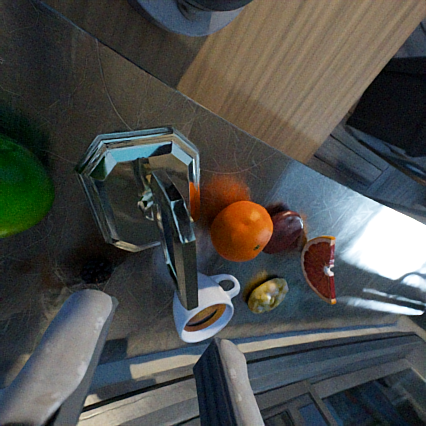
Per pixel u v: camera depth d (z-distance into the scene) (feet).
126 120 0.575
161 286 0.965
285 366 1.628
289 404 1.635
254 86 1.242
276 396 1.609
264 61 1.197
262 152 0.796
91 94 0.524
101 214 0.649
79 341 0.196
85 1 0.859
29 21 0.445
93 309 0.224
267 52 1.182
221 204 0.850
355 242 1.469
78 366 0.182
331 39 1.288
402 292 2.451
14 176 0.418
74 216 0.654
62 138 0.546
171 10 0.831
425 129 4.198
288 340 2.095
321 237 1.150
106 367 1.253
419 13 1.429
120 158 0.571
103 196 0.609
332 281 1.155
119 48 0.948
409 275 2.225
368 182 7.062
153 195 0.565
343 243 1.417
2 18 0.434
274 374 1.557
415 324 3.941
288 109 1.404
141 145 0.588
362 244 1.521
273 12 1.106
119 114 0.563
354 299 2.054
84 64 0.496
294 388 1.733
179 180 0.664
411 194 8.464
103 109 0.546
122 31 0.928
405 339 2.920
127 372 1.278
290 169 0.896
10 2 0.429
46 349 0.185
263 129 1.406
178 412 1.197
